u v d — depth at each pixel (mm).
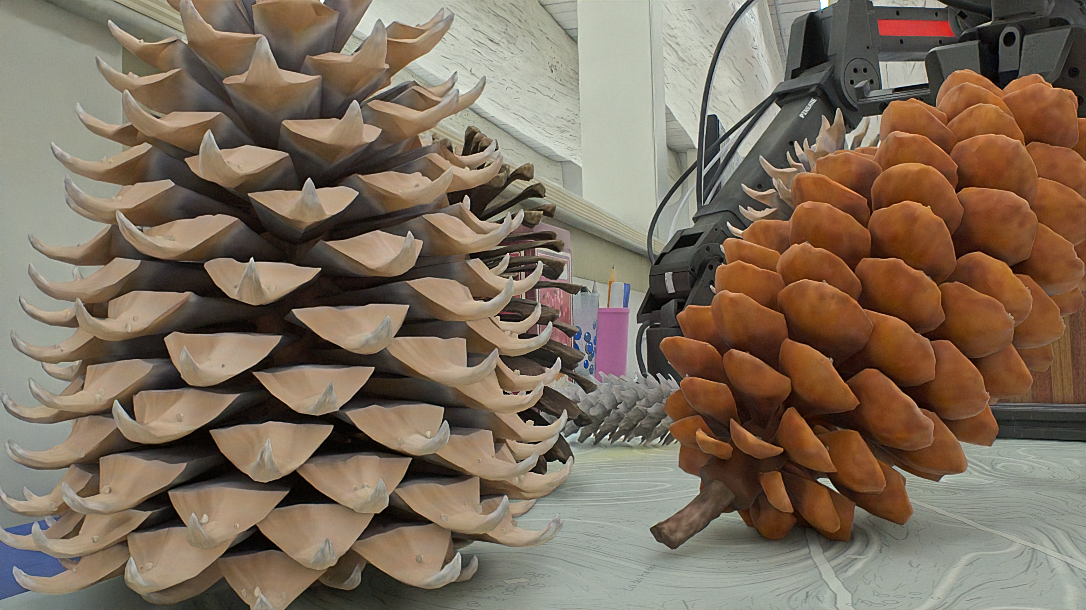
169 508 261
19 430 436
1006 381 355
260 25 287
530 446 342
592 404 707
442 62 3931
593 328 1046
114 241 289
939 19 1071
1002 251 357
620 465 590
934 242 336
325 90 288
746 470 339
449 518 264
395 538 260
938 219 333
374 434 256
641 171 1999
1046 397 813
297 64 293
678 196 8483
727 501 340
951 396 336
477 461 275
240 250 276
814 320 325
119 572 270
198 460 257
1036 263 359
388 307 268
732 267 357
